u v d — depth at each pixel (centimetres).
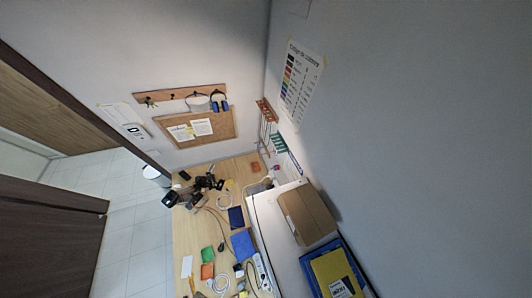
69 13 46.6
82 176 198.3
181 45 67.7
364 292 49.0
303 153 77.8
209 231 120.5
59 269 113.0
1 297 82.2
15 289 88.2
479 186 21.9
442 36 21.5
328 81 47.5
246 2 63.2
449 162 24.7
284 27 61.9
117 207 180.2
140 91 77.4
